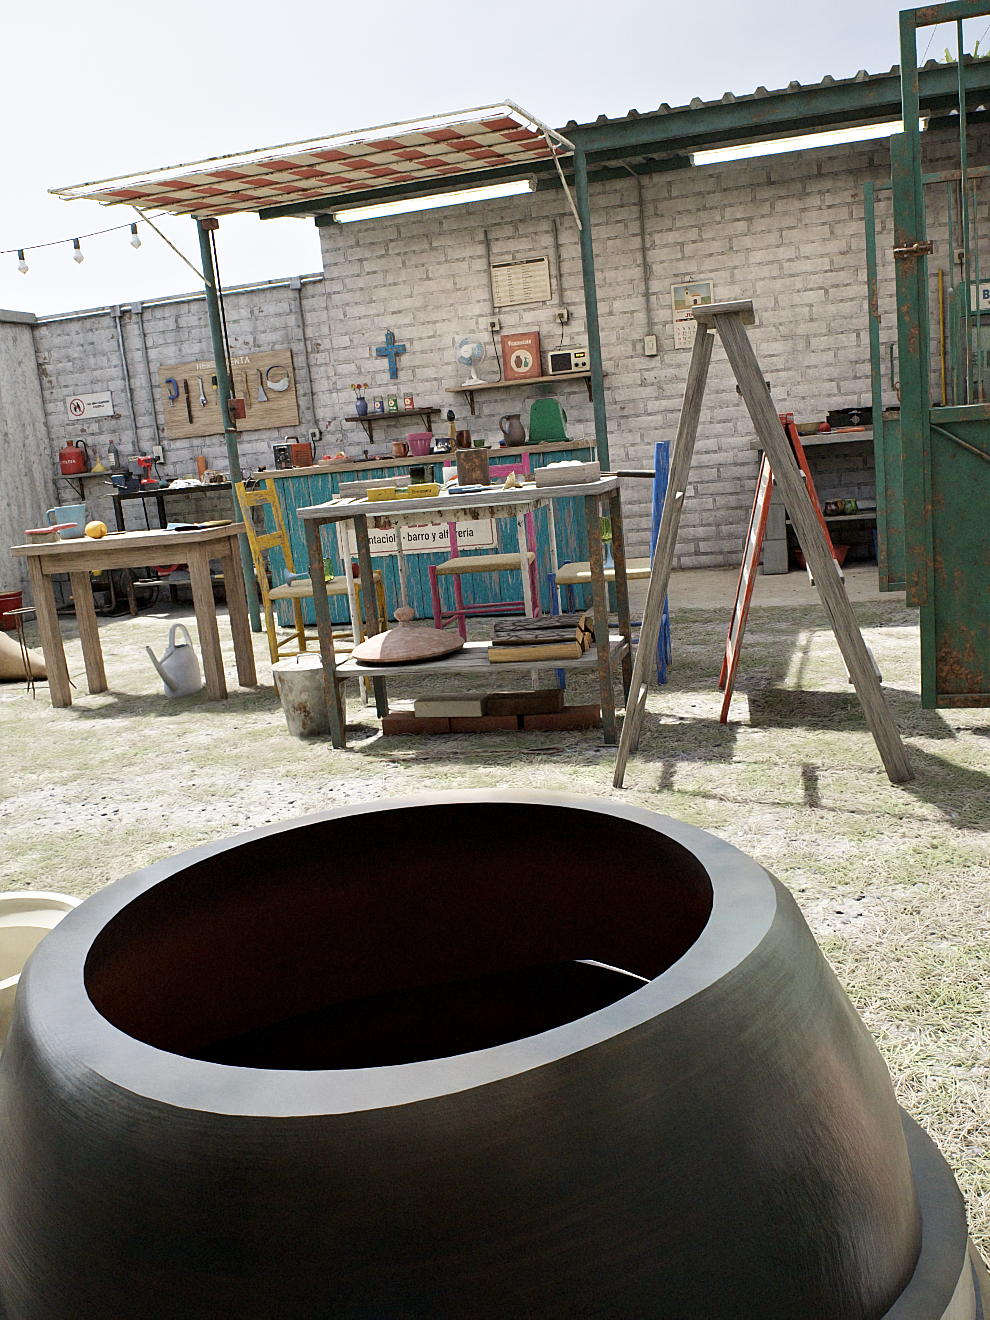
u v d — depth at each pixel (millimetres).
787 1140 254
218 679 4513
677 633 5026
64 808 3247
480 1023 489
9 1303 249
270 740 3783
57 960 309
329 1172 218
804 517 2653
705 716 3563
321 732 3790
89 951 318
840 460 6937
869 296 5035
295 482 6218
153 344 8024
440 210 7276
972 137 6375
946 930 1958
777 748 3137
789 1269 241
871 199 4949
